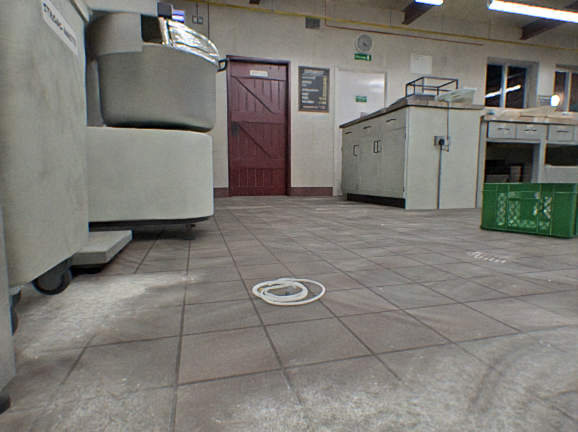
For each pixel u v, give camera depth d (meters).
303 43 5.125
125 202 1.438
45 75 0.598
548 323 0.659
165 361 0.522
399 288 0.866
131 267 1.074
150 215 1.469
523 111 3.902
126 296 0.809
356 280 0.934
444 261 1.147
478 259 1.175
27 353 0.548
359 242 1.487
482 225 1.861
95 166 1.394
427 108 2.993
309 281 0.917
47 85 0.606
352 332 0.619
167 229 1.873
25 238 0.539
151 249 1.345
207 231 1.801
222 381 0.470
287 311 0.717
